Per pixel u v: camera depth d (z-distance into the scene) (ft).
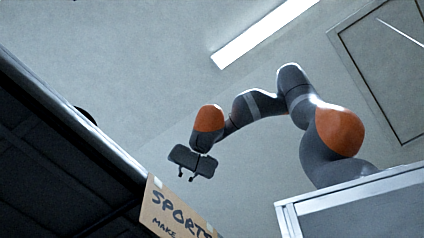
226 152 10.481
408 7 8.206
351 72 9.062
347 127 3.306
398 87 9.367
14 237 2.573
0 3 8.007
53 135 2.081
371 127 10.071
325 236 2.595
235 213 11.931
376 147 10.473
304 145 3.587
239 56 8.810
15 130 2.038
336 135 3.323
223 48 8.579
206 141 4.545
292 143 10.338
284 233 2.211
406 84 9.321
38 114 1.868
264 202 11.665
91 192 2.322
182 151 4.517
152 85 9.215
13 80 1.810
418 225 2.545
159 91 9.316
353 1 8.113
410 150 10.558
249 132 10.095
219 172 10.909
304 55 8.825
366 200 2.222
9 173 2.237
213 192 11.374
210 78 9.132
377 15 8.297
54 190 2.324
